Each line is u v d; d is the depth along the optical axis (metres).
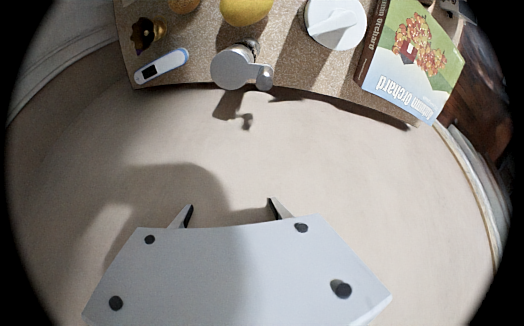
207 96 0.315
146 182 0.169
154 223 0.138
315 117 0.287
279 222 0.078
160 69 0.243
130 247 0.051
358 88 0.279
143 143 0.213
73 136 0.221
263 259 0.054
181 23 0.204
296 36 0.225
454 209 0.152
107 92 0.398
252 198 0.170
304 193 0.178
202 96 0.315
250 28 0.221
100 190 0.147
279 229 0.072
